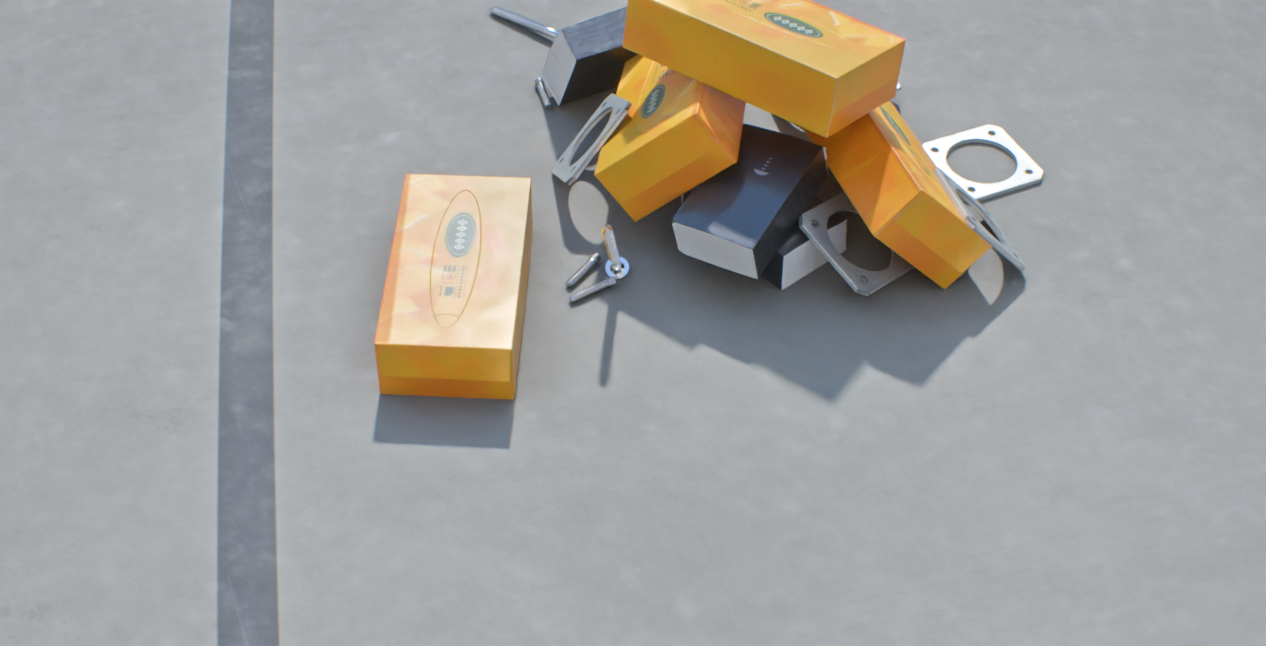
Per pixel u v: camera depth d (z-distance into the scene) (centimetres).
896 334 137.8
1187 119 156.7
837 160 140.5
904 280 141.9
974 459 129.1
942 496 126.7
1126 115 156.9
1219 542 123.8
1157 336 137.9
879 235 135.6
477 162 151.3
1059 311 139.7
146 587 120.3
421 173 150.3
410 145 152.8
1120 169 151.8
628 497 126.5
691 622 119.1
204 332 137.3
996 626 118.9
